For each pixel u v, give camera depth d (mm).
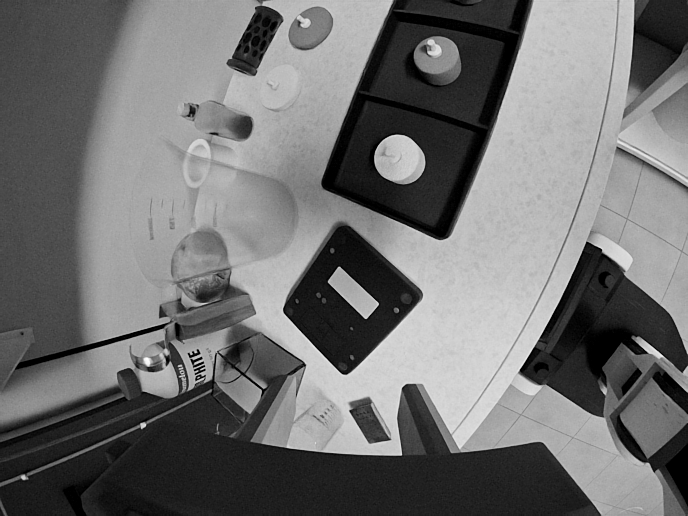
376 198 268
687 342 607
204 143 315
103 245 301
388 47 245
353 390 302
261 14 280
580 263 739
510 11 186
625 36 141
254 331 364
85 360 313
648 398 309
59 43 152
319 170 297
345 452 316
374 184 268
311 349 323
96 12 166
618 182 746
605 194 777
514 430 979
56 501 224
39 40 132
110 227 303
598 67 161
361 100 256
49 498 211
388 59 248
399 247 265
